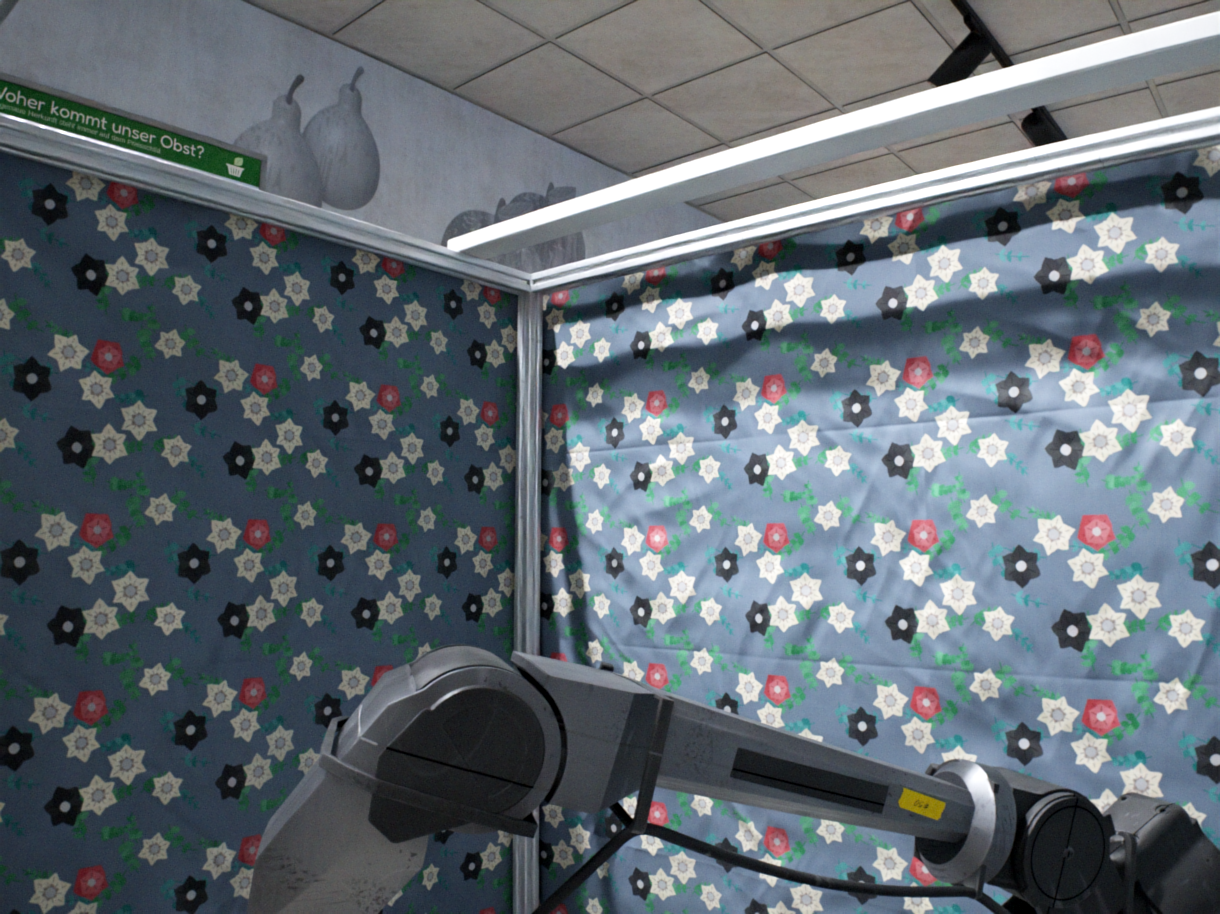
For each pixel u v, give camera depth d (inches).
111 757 24.98
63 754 23.94
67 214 24.97
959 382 27.11
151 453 26.60
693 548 33.00
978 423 26.62
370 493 32.51
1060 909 15.00
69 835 23.82
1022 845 14.93
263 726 28.59
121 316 26.18
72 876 23.74
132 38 114.26
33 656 23.57
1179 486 22.93
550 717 12.61
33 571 23.76
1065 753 24.11
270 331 29.80
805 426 30.34
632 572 34.51
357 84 141.99
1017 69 21.74
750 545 31.32
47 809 23.45
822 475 29.86
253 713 28.34
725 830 31.04
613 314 36.42
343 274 32.41
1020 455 25.77
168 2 118.27
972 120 23.62
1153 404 23.52
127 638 25.65
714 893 31.11
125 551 25.83
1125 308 24.18
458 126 157.91
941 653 26.72
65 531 24.52
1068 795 15.27
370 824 11.85
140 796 25.42
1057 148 24.67
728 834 30.92
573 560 36.73
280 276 30.22
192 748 26.64
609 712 12.82
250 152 126.42
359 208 140.97
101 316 25.69
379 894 12.08
